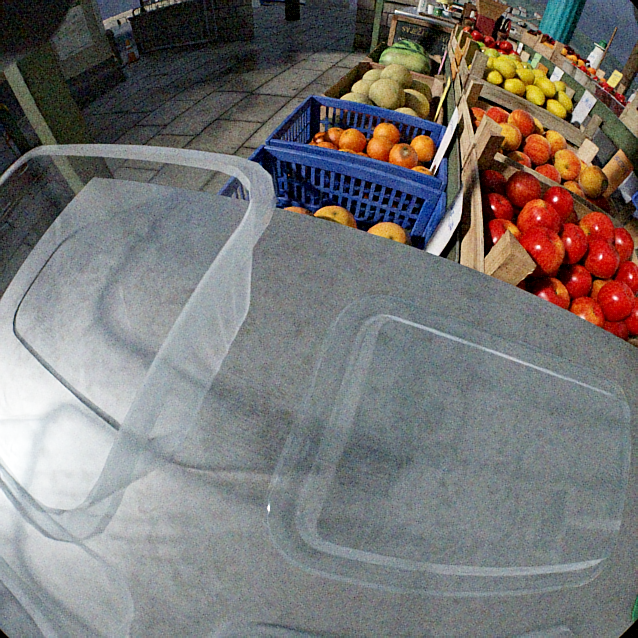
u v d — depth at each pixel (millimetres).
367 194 631
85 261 136
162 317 122
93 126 1897
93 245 142
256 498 91
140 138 1670
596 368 114
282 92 1960
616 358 116
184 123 1732
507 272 241
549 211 281
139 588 68
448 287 133
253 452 99
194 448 98
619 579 52
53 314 121
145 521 83
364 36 2719
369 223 625
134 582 69
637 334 247
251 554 81
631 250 284
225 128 1663
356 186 593
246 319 123
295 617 69
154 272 133
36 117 146
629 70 2010
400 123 663
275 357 116
